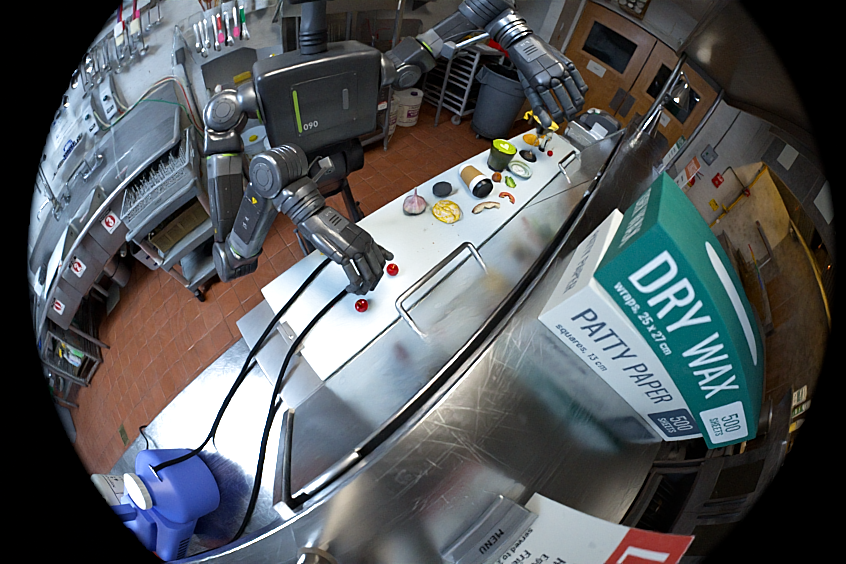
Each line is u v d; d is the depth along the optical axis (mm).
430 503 126
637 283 129
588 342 185
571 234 286
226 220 401
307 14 286
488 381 183
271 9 905
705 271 94
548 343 208
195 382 347
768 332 693
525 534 92
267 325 447
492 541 96
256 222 334
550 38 1745
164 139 746
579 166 720
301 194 302
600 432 167
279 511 117
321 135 520
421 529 112
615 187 382
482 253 537
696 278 91
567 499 130
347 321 468
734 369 69
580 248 255
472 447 154
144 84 512
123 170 691
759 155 747
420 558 95
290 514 106
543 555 64
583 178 542
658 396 146
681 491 625
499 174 740
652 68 1417
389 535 105
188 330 1088
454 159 2293
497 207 686
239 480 269
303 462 186
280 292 467
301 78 368
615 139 737
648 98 1698
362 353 424
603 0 1192
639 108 1871
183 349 1016
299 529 92
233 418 341
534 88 275
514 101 2018
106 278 865
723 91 294
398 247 573
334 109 481
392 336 412
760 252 1140
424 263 563
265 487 282
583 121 1047
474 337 254
